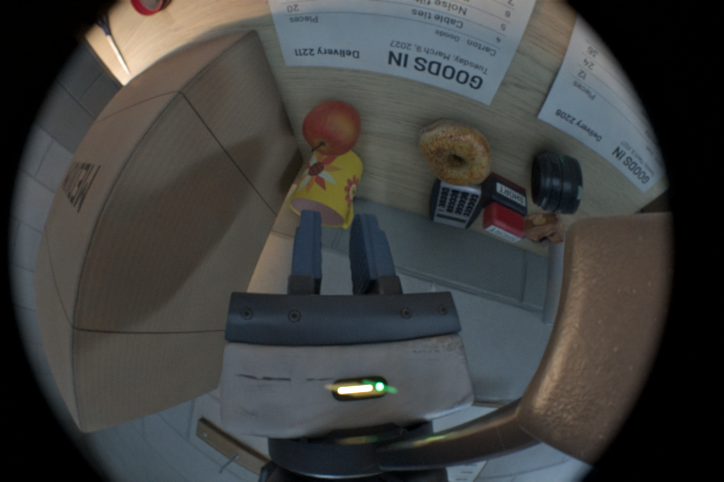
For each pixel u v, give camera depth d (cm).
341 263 41.7
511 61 9.7
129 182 10.0
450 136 18.2
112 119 13.0
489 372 31.4
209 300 23.1
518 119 14.6
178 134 12.7
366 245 11.0
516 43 7.8
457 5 7.4
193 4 8.9
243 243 27.5
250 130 21.1
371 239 11.2
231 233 24.3
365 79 18.2
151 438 32.0
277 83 21.2
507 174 22.1
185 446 31.7
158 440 31.9
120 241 10.4
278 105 23.8
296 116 26.5
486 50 10.0
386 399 6.2
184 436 32.8
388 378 6.6
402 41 12.6
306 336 7.3
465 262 38.5
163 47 14.1
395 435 5.2
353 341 7.4
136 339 12.6
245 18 12.1
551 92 9.5
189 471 28.6
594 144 10.0
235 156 20.5
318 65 17.5
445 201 31.6
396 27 11.4
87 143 13.6
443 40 11.1
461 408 6.1
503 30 7.5
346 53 15.5
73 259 7.5
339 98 21.7
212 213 20.1
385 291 9.4
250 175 24.3
